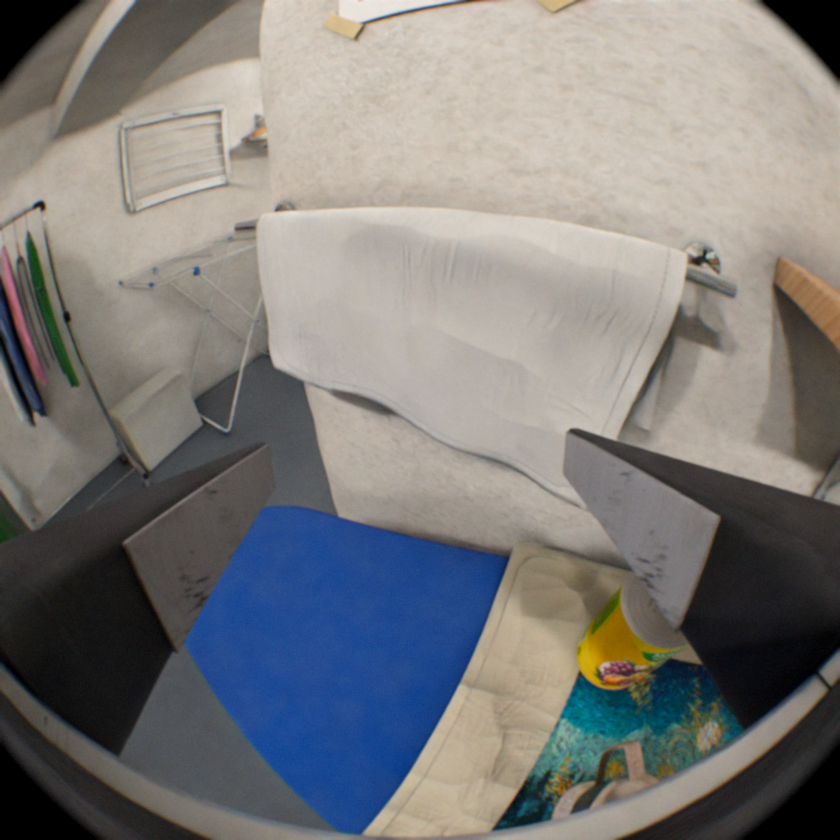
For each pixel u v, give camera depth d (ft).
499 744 0.685
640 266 0.571
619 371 0.703
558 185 0.747
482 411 0.937
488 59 0.605
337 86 0.817
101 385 5.109
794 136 0.297
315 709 0.777
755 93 0.301
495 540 1.634
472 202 0.883
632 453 0.265
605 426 0.772
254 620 0.990
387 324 0.967
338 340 1.098
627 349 0.667
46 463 4.217
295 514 1.341
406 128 0.825
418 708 0.792
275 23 0.701
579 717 0.708
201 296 6.603
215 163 5.565
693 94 0.418
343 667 0.889
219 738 2.361
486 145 0.764
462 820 0.500
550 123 0.656
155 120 3.856
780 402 0.676
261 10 2.152
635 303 0.603
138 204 4.520
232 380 7.711
